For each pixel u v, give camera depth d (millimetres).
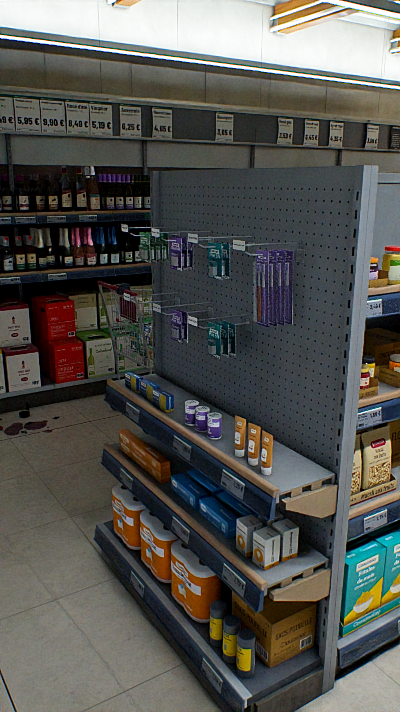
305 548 2007
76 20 6056
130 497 2664
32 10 5815
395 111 11349
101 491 3472
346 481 1876
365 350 2344
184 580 2247
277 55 7429
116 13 6252
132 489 2530
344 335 1743
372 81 7845
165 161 5668
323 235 1796
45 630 2393
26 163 4994
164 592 2392
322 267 1820
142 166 5556
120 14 6277
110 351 4975
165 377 2813
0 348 4623
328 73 7430
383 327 2757
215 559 2015
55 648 2300
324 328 1852
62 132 5030
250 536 1943
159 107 5435
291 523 1950
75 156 5199
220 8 6866
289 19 7048
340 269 1758
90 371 4921
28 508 3287
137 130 5378
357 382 1788
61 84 7964
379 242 2605
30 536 3027
